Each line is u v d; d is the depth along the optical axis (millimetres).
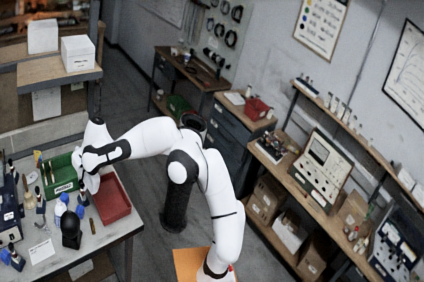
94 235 987
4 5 2507
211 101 3280
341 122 1767
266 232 2345
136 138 794
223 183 794
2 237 707
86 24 3172
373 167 1777
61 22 2826
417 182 1338
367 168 1828
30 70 904
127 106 3609
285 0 2154
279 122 2531
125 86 4059
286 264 2383
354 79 1794
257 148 2018
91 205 1093
